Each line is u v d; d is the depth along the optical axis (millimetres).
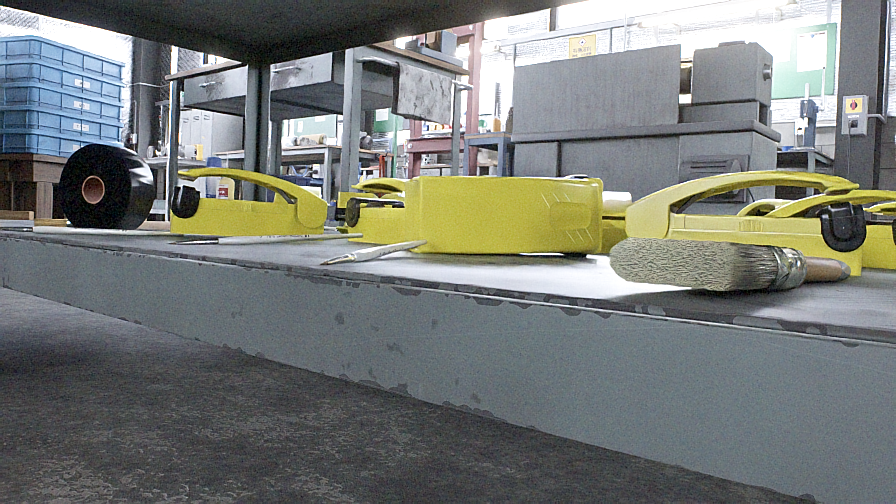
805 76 5466
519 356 223
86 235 584
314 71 2361
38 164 3021
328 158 5300
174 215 643
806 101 4991
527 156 4353
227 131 10359
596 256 578
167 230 887
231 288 332
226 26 1436
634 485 552
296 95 2610
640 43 6402
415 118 2401
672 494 536
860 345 161
